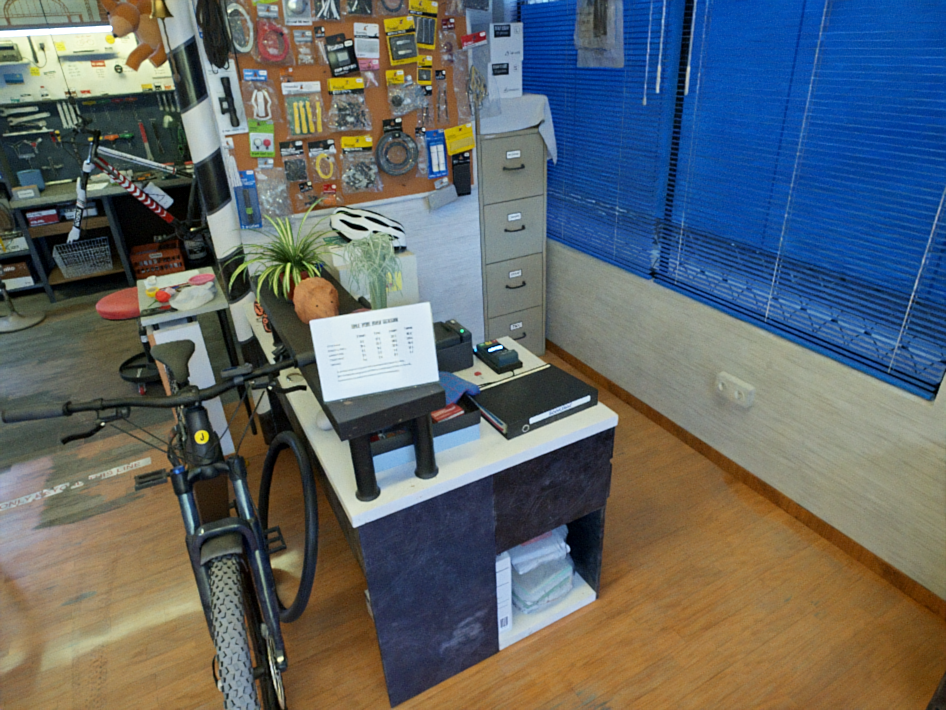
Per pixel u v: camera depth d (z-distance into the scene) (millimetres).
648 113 2654
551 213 3413
